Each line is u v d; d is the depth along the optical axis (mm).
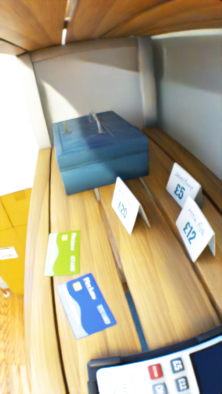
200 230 262
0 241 875
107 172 414
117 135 412
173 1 122
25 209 818
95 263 293
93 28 283
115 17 207
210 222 321
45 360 186
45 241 336
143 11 184
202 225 258
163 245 302
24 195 786
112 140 395
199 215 267
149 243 308
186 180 341
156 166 471
